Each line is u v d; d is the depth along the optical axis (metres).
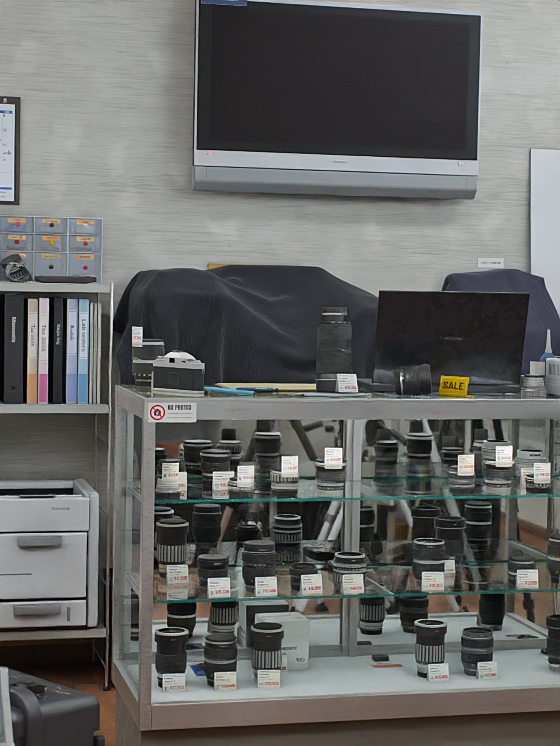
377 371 3.784
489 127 5.150
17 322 4.502
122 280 4.896
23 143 4.801
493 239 5.175
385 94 4.957
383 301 3.728
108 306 4.890
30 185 4.813
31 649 4.893
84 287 4.522
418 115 4.986
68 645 4.919
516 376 3.833
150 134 4.890
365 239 5.073
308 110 4.901
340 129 4.929
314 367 4.676
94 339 4.555
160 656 3.679
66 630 4.566
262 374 4.624
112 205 4.875
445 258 5.140
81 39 4.824
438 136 5.006
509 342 3.802
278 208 4.999
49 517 4.514
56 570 4.525
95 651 4.836
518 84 5.165
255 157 4.875
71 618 4.543
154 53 4.879
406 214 5.100
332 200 5.040
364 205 5.065
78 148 4.841
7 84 4.780
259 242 4.991
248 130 4.860
